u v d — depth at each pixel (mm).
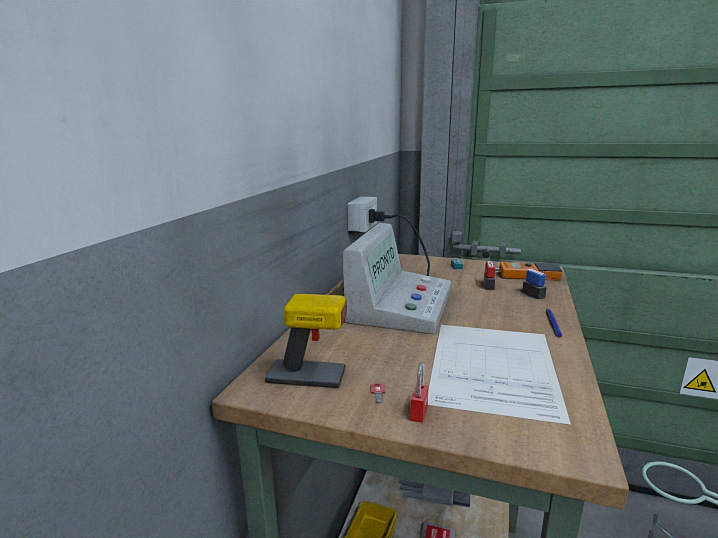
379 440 645
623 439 1747
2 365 423
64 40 452
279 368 800
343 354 868
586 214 1589
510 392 738
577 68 1470
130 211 551
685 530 1633
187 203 647
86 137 485
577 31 1439
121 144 529
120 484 575
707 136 1415
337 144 1176
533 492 613
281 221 922
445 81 1552
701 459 1675
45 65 437
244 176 779
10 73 407
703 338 1553
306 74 970
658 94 1422
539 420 670
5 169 411
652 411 1686
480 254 1761
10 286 424
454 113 1575
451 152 1618
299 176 982
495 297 1126
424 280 1131
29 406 452
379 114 1511
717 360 1560
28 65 422
